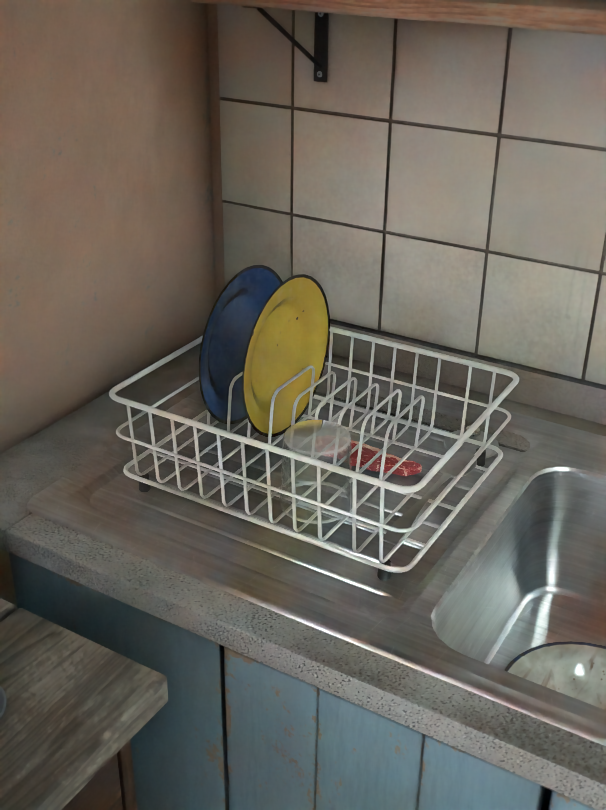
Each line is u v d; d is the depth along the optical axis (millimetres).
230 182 1437
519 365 1317
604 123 1131
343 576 987
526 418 1280
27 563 1072
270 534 1054
